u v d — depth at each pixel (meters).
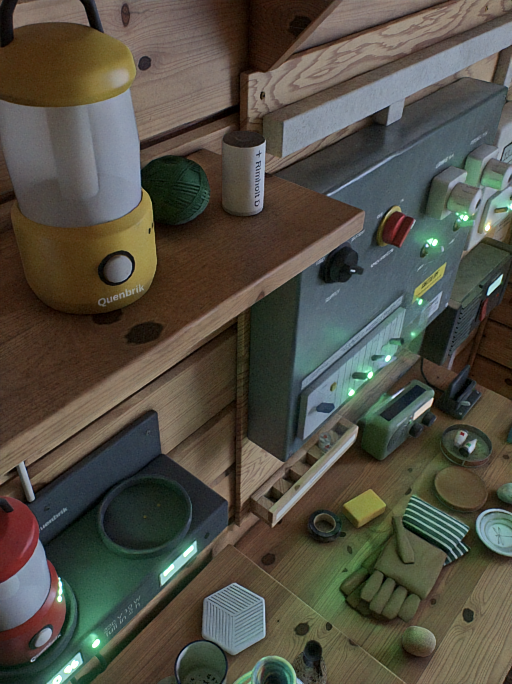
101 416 0.698
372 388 1.330
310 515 1.188
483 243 1.469
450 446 1.325
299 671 0.853
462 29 0.925
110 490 0.725
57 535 0.694
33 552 0.521
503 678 0.973
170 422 0.796
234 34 0.591
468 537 1.161
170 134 0.604
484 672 0.978
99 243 0.375
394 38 0.789
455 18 0.893
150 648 0.934
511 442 1.336
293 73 0.663
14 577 0.515
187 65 0.562
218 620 0.958
